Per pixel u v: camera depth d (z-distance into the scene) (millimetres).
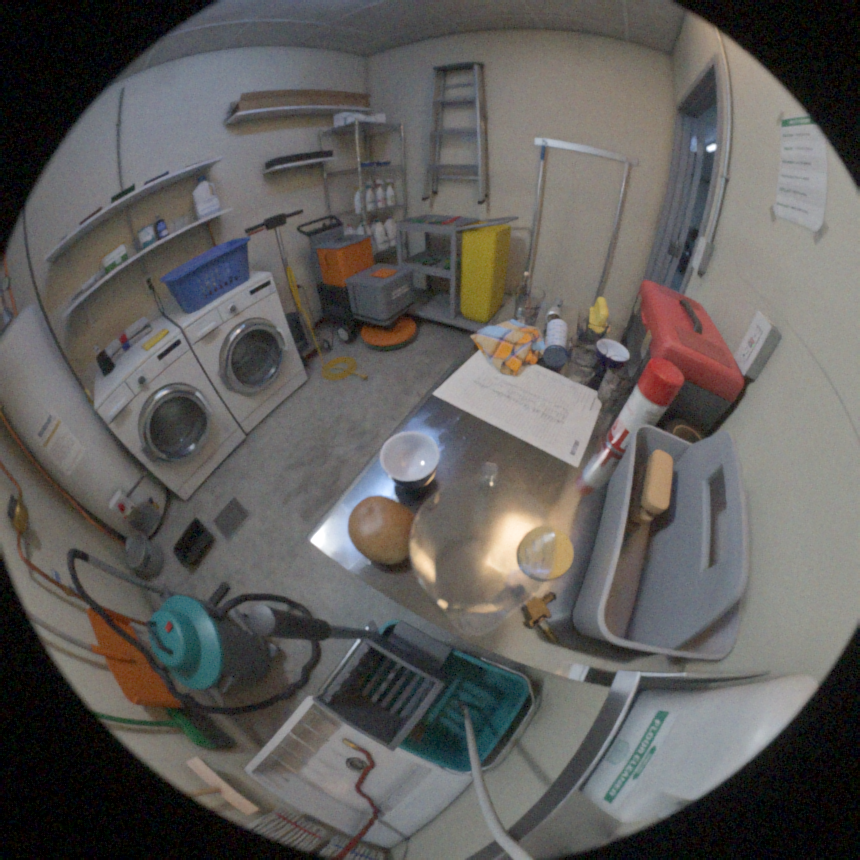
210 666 402
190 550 1008
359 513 318
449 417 508
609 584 211
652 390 347
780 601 104
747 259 349
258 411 1609
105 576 505
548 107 1161
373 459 447
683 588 193
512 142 1491
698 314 498
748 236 328
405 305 2045
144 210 718
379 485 414
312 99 1072
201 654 414
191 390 1083
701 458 275
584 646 245
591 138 1205
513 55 892
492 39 809
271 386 1643
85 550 458
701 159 765
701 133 629
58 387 402
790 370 216
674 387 322
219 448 1376
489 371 597
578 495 398
